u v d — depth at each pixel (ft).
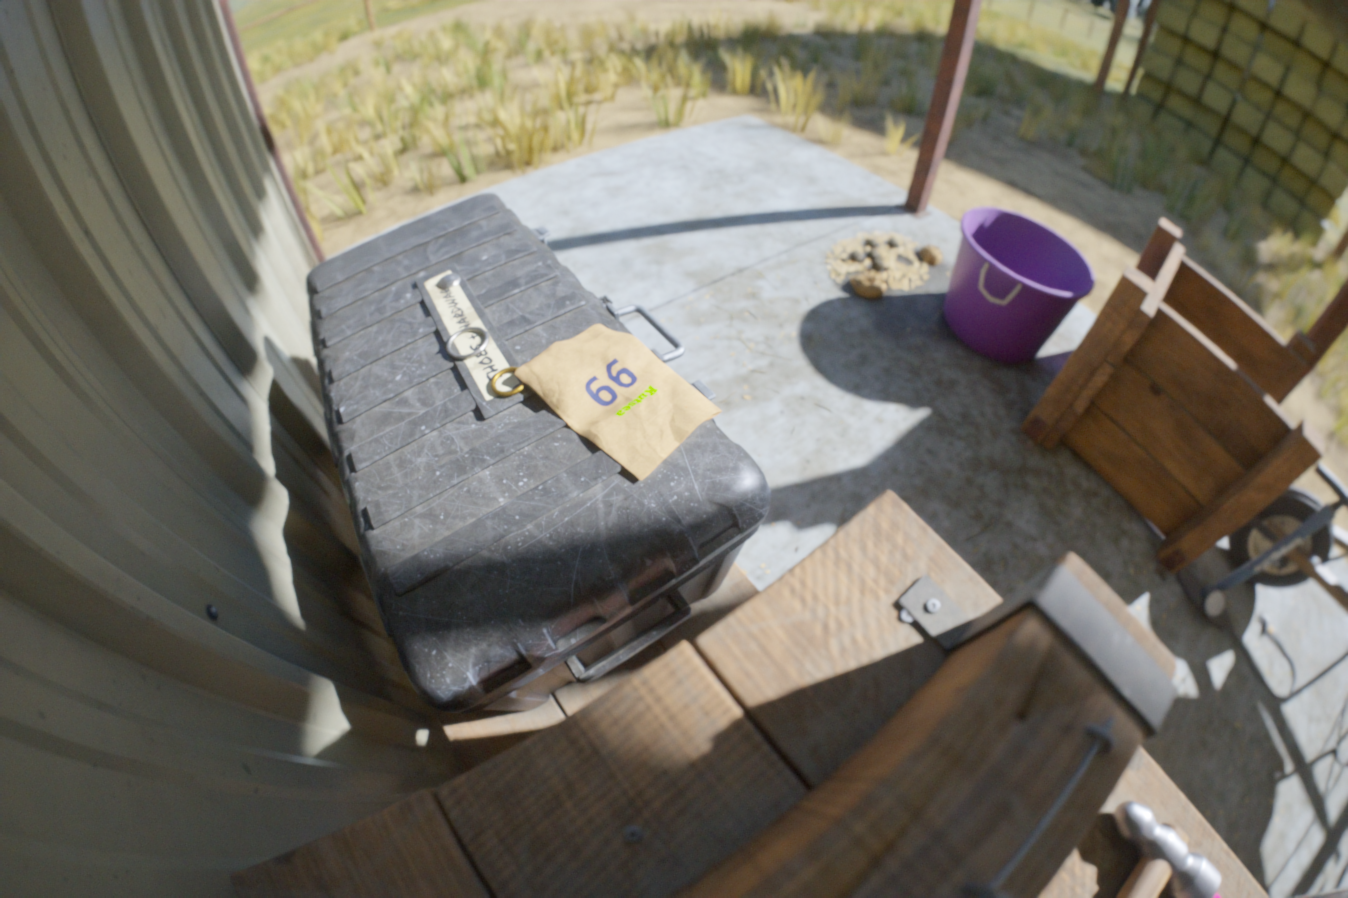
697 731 0.766
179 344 1.560
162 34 1.699
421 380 1.980
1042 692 0.524
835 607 0.908
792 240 6.676
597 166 8.162
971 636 0.753
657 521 1.619
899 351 5.340
